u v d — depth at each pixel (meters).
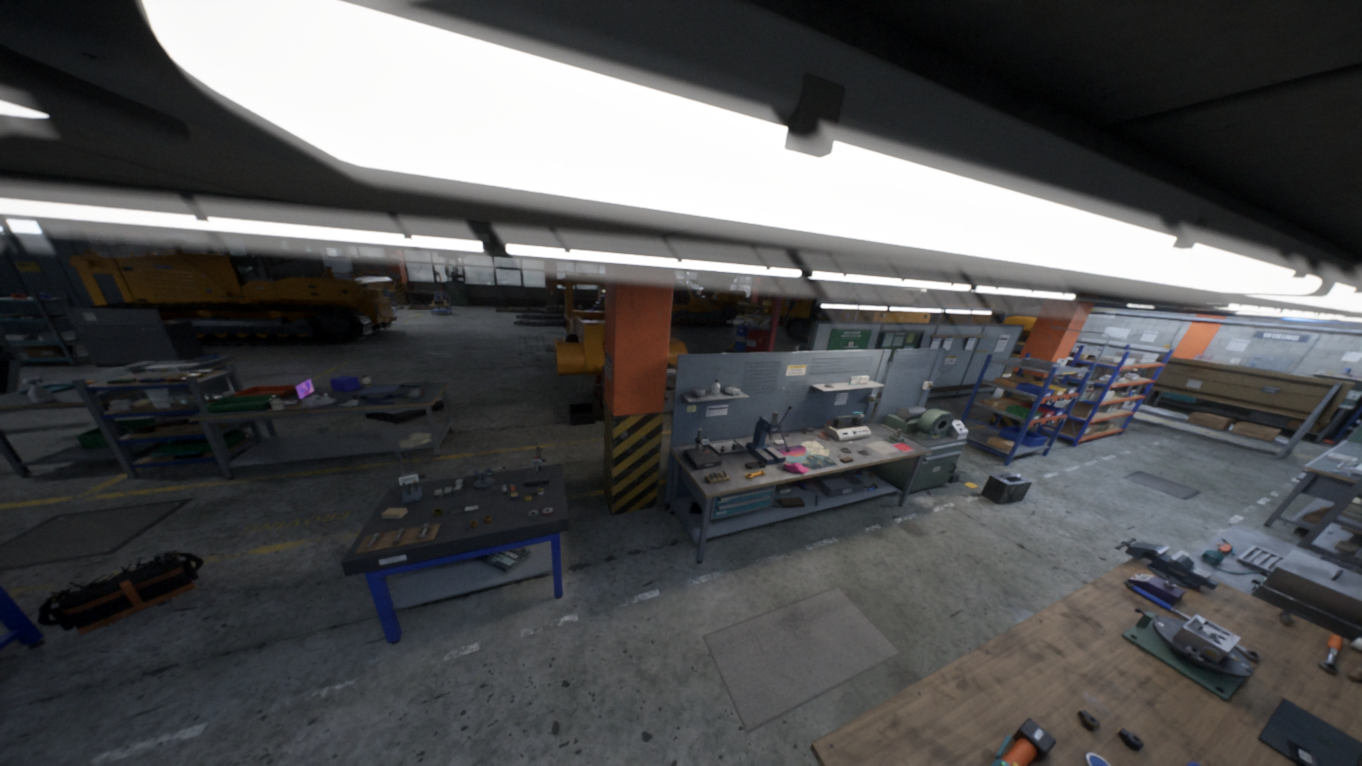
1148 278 0.576
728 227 1.083
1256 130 0.306
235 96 0.121
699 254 1.753
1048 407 4.844
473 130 0.141
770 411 3.299
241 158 0.649
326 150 0.179
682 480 3.005
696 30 0.143
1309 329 6.621
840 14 0.198
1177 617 1.641
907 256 1.581
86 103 0.140
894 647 2.148
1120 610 1.658
